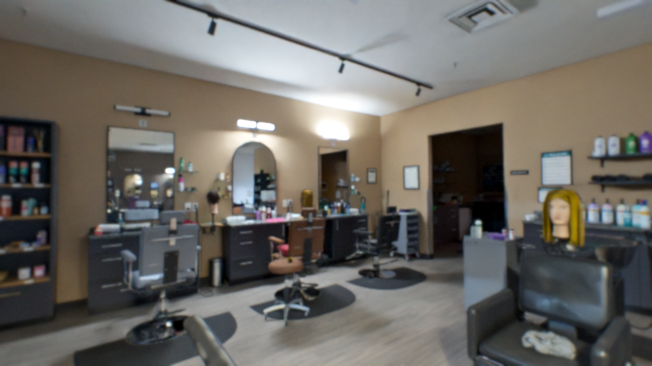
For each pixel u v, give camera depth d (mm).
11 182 2853
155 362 2252
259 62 3634
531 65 3797
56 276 3163
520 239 2745
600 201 3523
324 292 3735
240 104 4504
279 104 4907
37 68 3162
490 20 2727
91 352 2399
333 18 2707
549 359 1491
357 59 3574
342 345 2483
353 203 5850
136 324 2905
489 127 7727
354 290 3816
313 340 2569
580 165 3674
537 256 1982
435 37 3066
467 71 3975
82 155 3369
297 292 3626
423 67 3829
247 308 3271
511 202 4299
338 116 5668
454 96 5016
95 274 3102
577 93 3702
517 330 1797
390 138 6146
